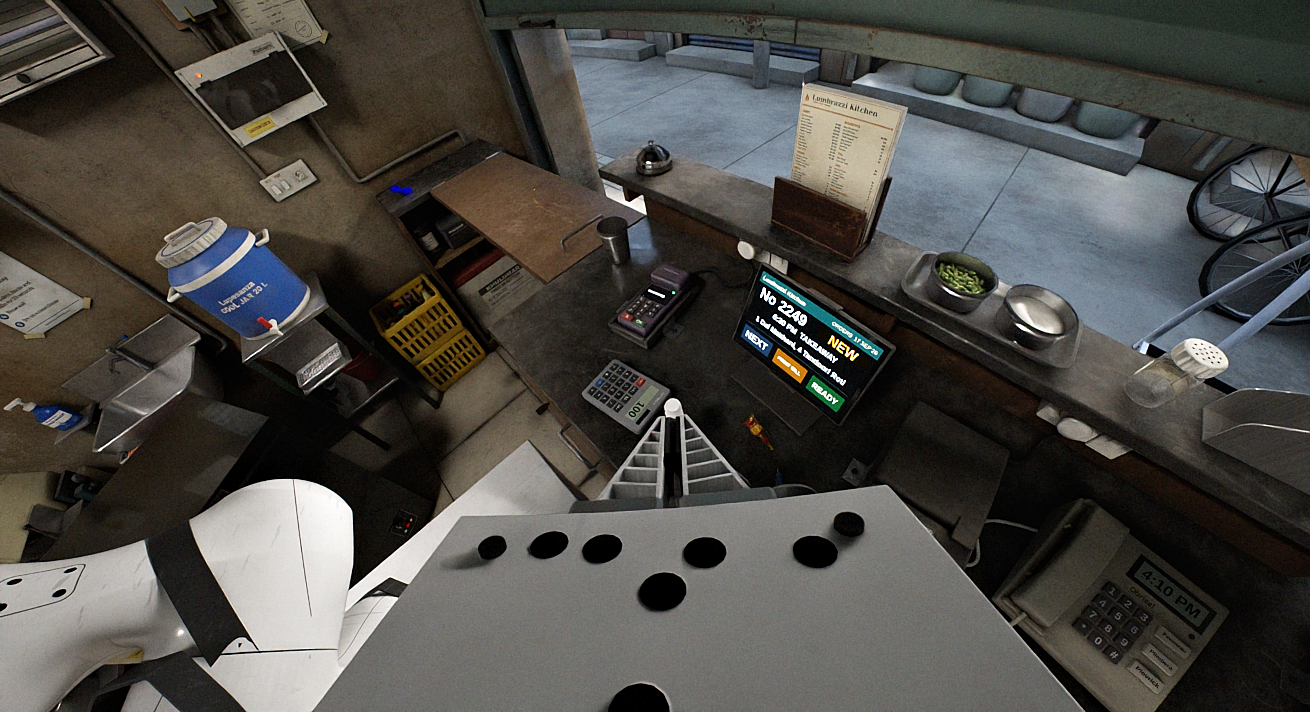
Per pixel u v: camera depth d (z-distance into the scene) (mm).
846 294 721
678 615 58
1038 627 393
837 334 545
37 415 957
